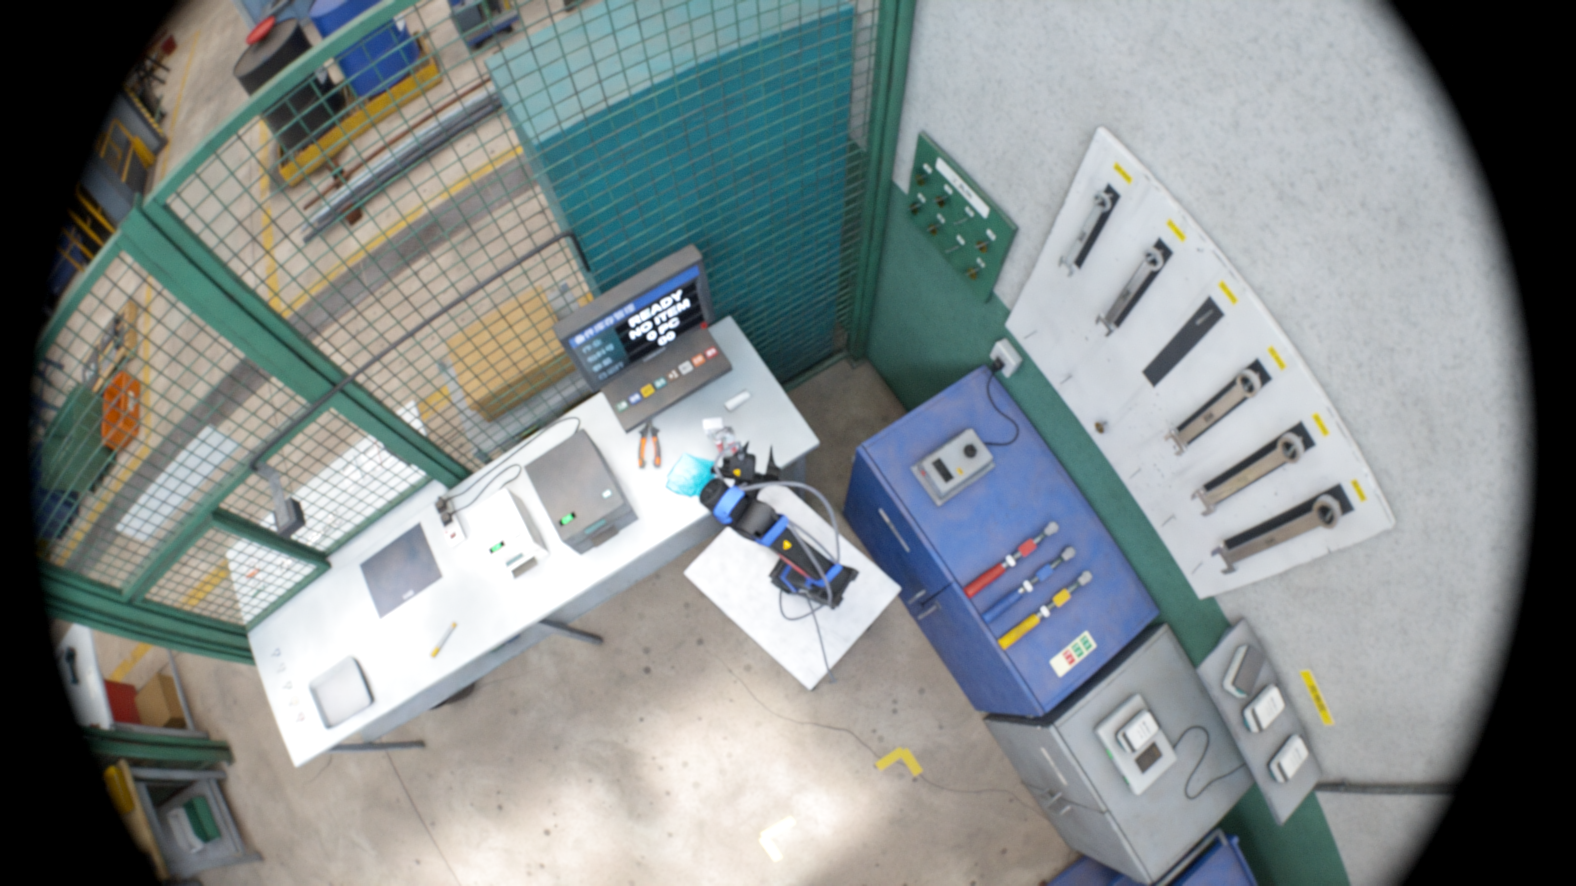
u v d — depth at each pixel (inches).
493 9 154.68
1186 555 62.28
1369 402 32.92
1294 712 53.57
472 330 82.29
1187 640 70.40
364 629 72.59
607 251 66.61
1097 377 62.80
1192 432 50.87
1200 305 44.59
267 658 71.01
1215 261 40.73
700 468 77.36
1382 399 31.60
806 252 89.08
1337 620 43.54
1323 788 49.77
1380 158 23.37
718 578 72.74
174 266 30.47
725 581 72.62
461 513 77.17
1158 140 40.06
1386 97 20.50
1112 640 72.85
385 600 73.68
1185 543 61.57
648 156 58.51
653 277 61.29
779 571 66.88
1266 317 38.68
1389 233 25.48
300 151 152.32
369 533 76.57
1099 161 46.06
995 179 61.13
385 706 69.52
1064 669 72.10
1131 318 53.38
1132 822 65.34
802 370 121.77
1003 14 45.32
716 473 54.56
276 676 70.24
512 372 80.08
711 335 76.01
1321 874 53.92
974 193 64.39
